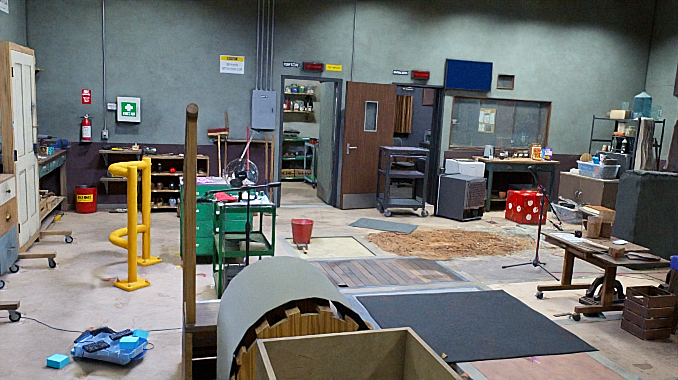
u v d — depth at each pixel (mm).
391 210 8806
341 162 8742
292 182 11277
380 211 8675
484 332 4120
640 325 4153
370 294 4844
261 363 1307
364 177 8711
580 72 9834
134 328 3881
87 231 6490
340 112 8594
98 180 7682
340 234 7011
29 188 5377
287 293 1798
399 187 11361
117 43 7458
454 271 5662
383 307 4529
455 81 9041
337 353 1452
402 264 5817
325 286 1928
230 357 1749
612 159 8421
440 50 8929
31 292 4453
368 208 8874
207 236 5362
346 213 8376
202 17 7734
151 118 7759
